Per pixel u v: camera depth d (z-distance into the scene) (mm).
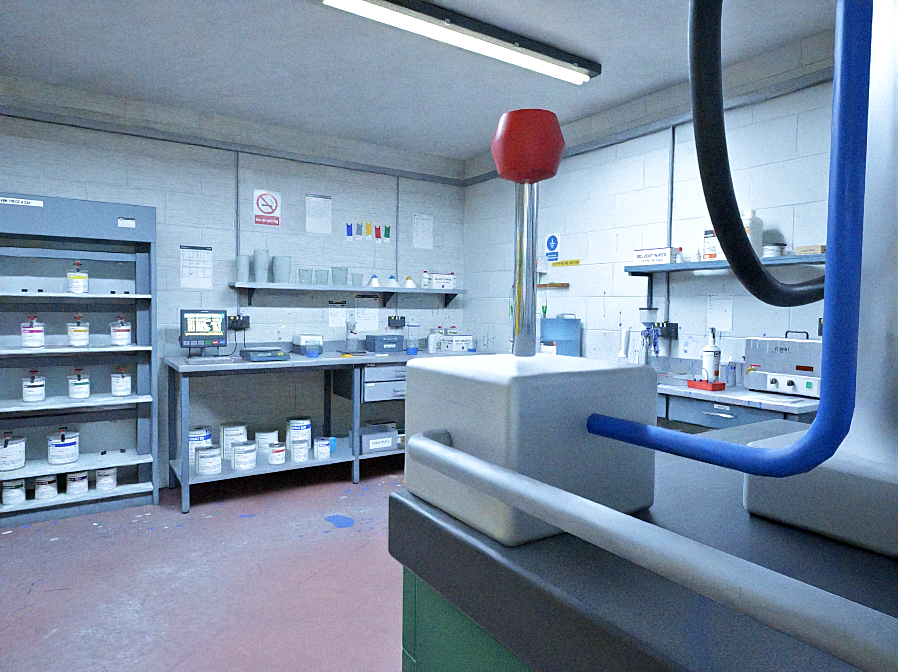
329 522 3328
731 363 2919
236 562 2797
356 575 2680
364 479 4158
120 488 3524
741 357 3059
